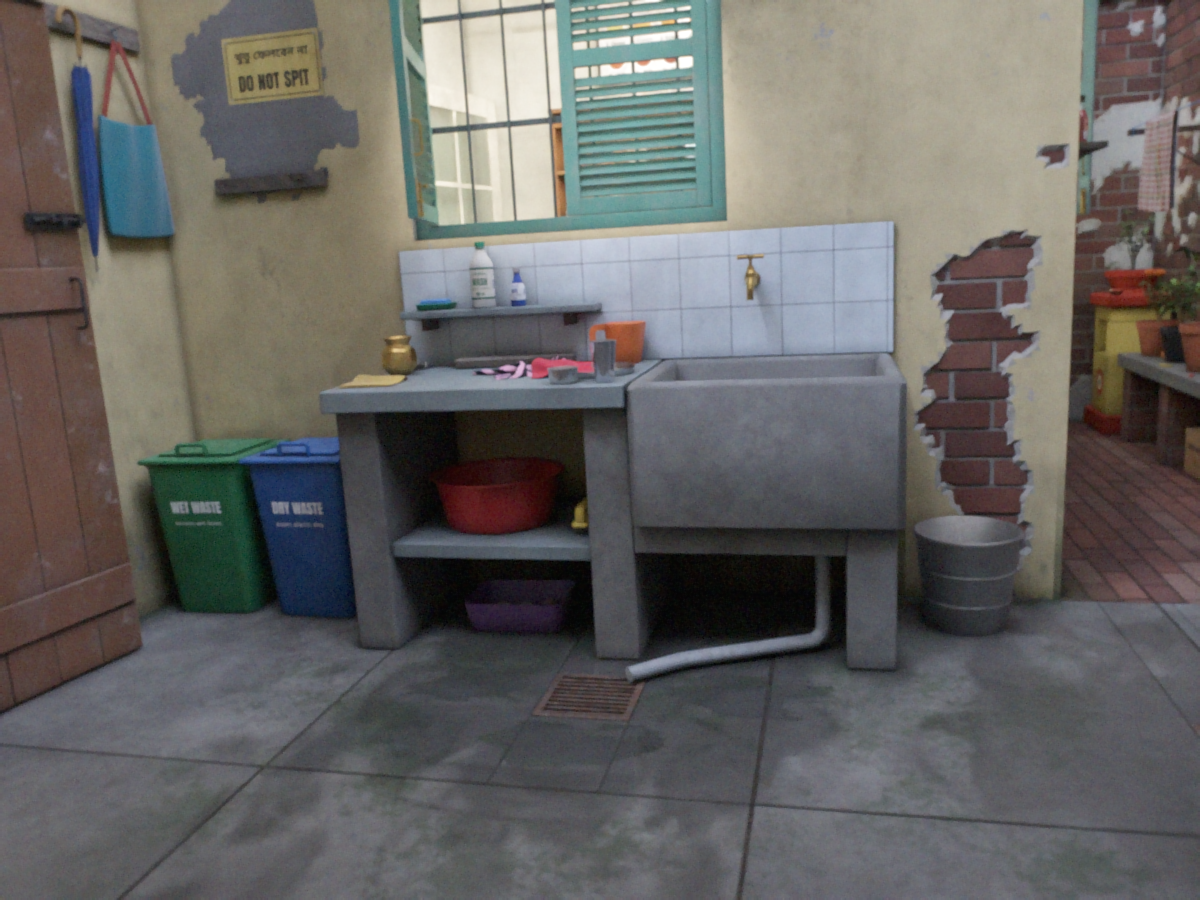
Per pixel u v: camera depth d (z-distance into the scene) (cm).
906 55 263.1
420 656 268.1
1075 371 555.3
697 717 223.7
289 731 227.8
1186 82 481.2
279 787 202.5
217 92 310.9
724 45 273.3
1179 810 176.5
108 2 299.2
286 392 327.6
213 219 320.6
